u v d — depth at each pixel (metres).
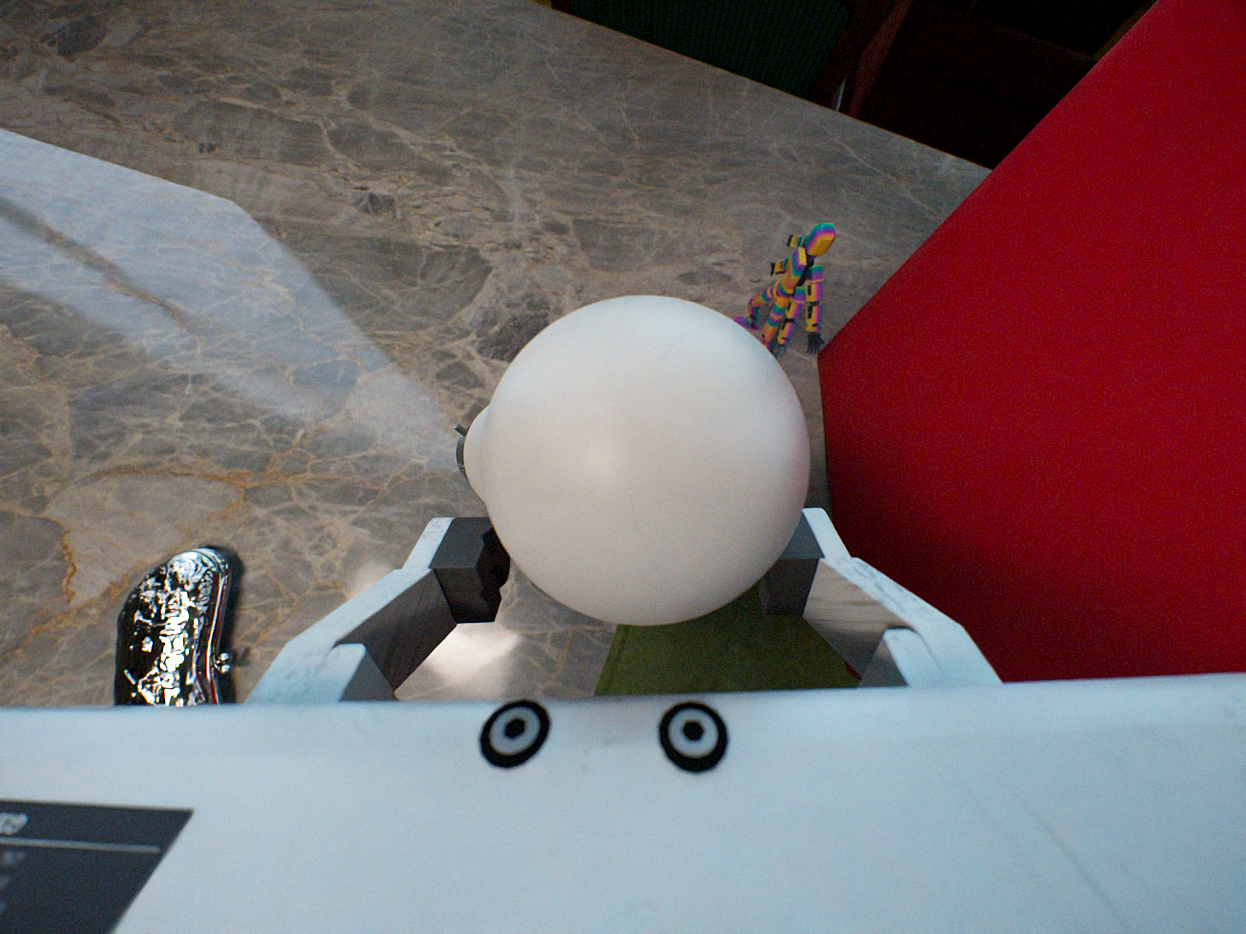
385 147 0.407
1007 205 0.205
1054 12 1.222
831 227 0.264
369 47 0.434
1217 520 0.130
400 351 0.360
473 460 0.104
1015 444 0.197
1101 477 0.162
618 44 0.468
